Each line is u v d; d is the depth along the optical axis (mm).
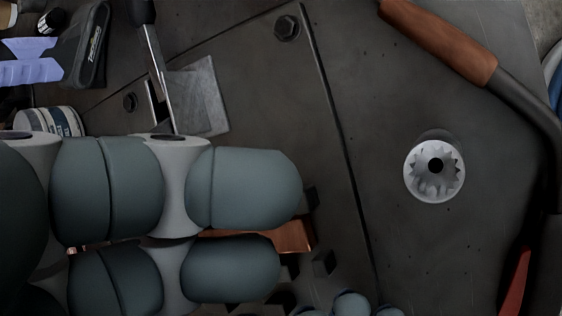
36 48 237
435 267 205
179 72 231
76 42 278
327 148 217
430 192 164
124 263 85
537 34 768
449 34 158
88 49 285
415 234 209
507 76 150
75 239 63
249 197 86
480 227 188
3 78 214
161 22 272
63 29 352
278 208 88
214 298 100
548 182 163
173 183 82
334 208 222
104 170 67
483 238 188
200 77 247
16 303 50
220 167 86
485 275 190
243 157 89
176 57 271
